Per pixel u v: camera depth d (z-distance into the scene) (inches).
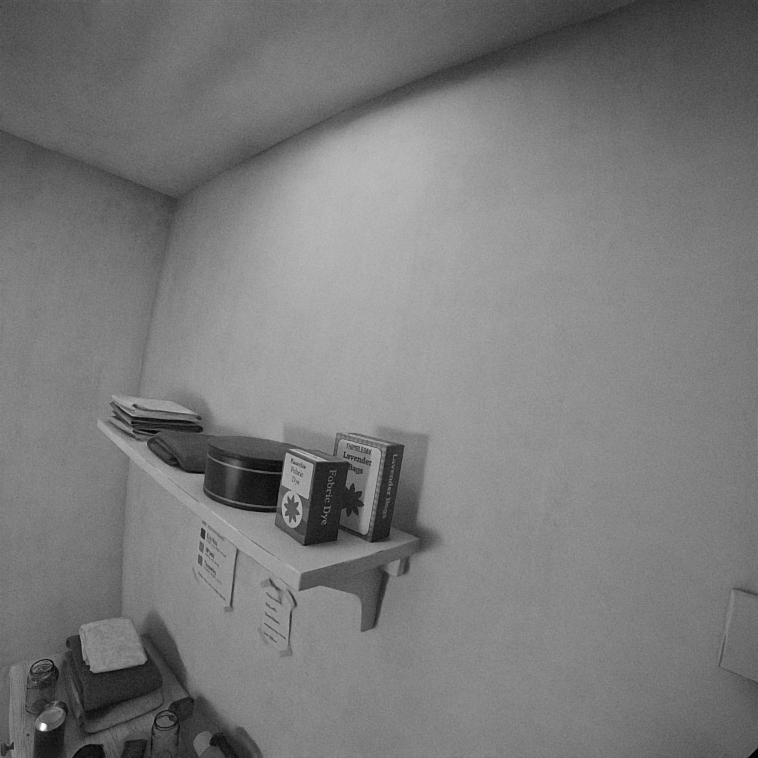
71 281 53.53
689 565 15.39
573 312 21.03
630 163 19.49
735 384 15.33
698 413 16.25
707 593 14.69
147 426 38.56
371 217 32.36
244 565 37.49
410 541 24.30
